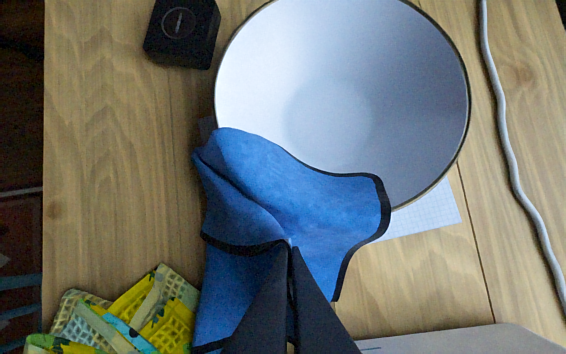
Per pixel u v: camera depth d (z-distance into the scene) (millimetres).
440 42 207
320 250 230
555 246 243
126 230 262
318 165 248
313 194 190
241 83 224
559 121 260
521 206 249
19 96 1110
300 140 255
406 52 227
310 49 249
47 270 260
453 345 199
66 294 242
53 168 275
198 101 279
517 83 267
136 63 289
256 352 73
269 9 217
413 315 240
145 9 298
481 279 242
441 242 248
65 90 288
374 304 242
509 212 249
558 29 274
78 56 293
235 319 222
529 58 271
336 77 264
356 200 186
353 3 224
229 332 219
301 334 80
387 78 244
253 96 235
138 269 256
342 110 260
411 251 248
